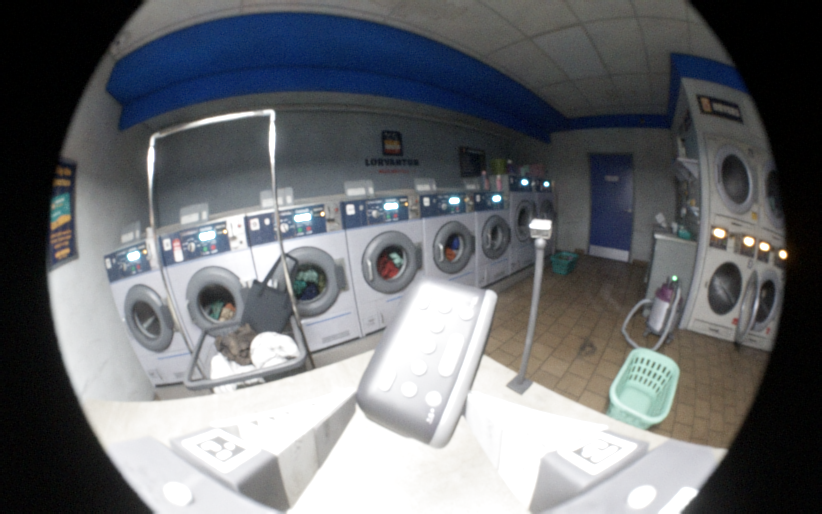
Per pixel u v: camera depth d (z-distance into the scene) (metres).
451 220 2.172
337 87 1.700
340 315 1.675
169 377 0.836
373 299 1.824
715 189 0.696
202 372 0.686
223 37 0.679
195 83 0.916
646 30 0.502
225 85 1.110
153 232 0.516
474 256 2.442
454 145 4.052
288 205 1.519
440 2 1.065
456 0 1.028
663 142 2.055
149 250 0.771
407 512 0.232
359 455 0.371
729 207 0.553
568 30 1.094
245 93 1.287
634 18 0.470
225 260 1.144
